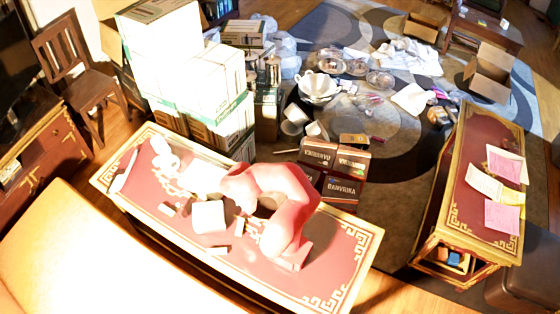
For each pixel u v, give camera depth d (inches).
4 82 58.48
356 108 103.78
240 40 90.64
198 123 70.40
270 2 155.67
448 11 163.45
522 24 169.57
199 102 60.37
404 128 98.56
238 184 35.25
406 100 106.06
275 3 154.85
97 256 53.18
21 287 47.11
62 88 90.61
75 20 82.75
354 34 134.93
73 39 80.18
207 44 61.88
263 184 34.48
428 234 70.82
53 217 57.77
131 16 49.15
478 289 65.08
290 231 31.43
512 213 51.73
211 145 74.23
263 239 35.12
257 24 91.03
